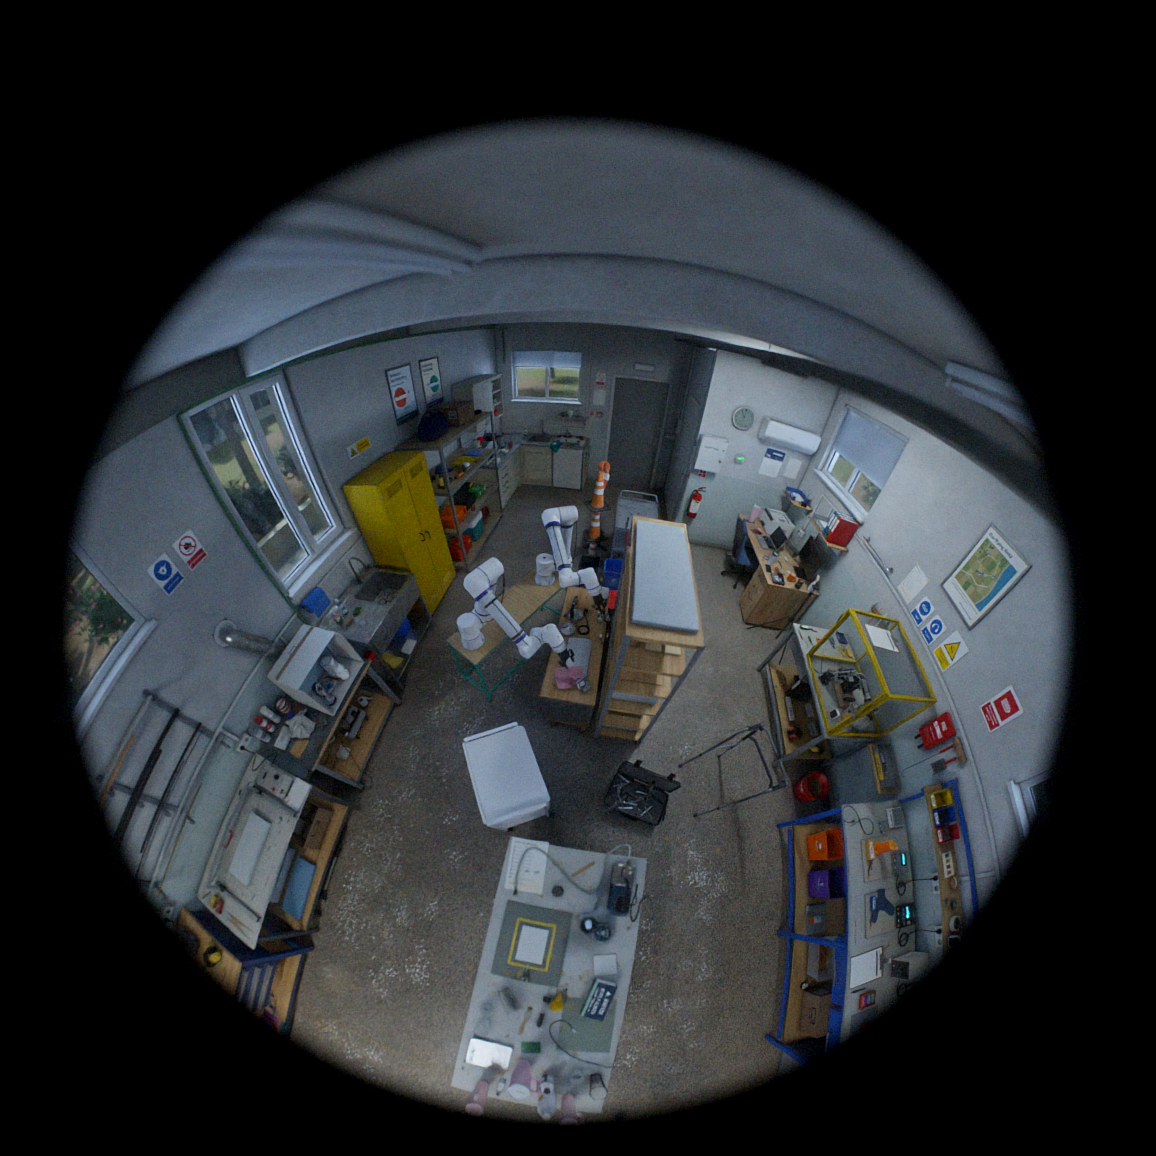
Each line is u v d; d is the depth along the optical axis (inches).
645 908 73.37
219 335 24.13
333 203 7.59
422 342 107.68
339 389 77.21
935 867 37.89
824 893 58.59
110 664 27.23
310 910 56.63
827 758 95.26
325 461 82.55
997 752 32.82
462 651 100.41
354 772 89.84
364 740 97.79
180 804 39.41
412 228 14.80
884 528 84.59
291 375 57.80
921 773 54.95
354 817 85.41
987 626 42.07
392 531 105.75
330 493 90.59
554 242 24.91
